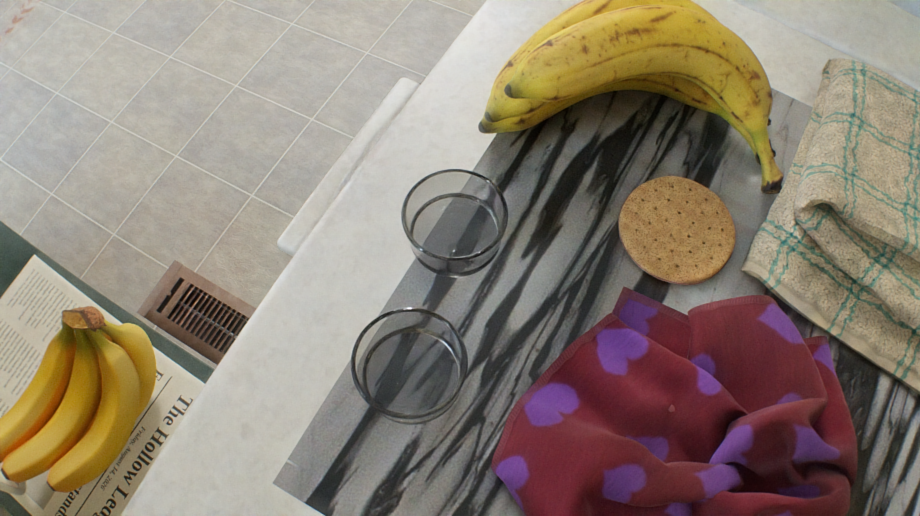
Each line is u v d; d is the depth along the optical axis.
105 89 1.603
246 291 1.368
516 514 0.325
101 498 0.662
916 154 0.382
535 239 0.390
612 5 0.367
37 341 0.737
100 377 0.627
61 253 1.401
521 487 0.317
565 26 0.364
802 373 0.333
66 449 0.611
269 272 1.387
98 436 0.613
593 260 0.384
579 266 0.383
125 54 1.655
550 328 0.367
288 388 0.351
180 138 1.533
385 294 0.375
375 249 0.387
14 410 0.602
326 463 0.334
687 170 0.411
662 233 0.383
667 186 0.397
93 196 1.465
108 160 1.508
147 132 1.542
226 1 1.731
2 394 0.707
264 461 0.334
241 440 0.339
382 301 0.373
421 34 1.670
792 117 0.431
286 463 0.334
